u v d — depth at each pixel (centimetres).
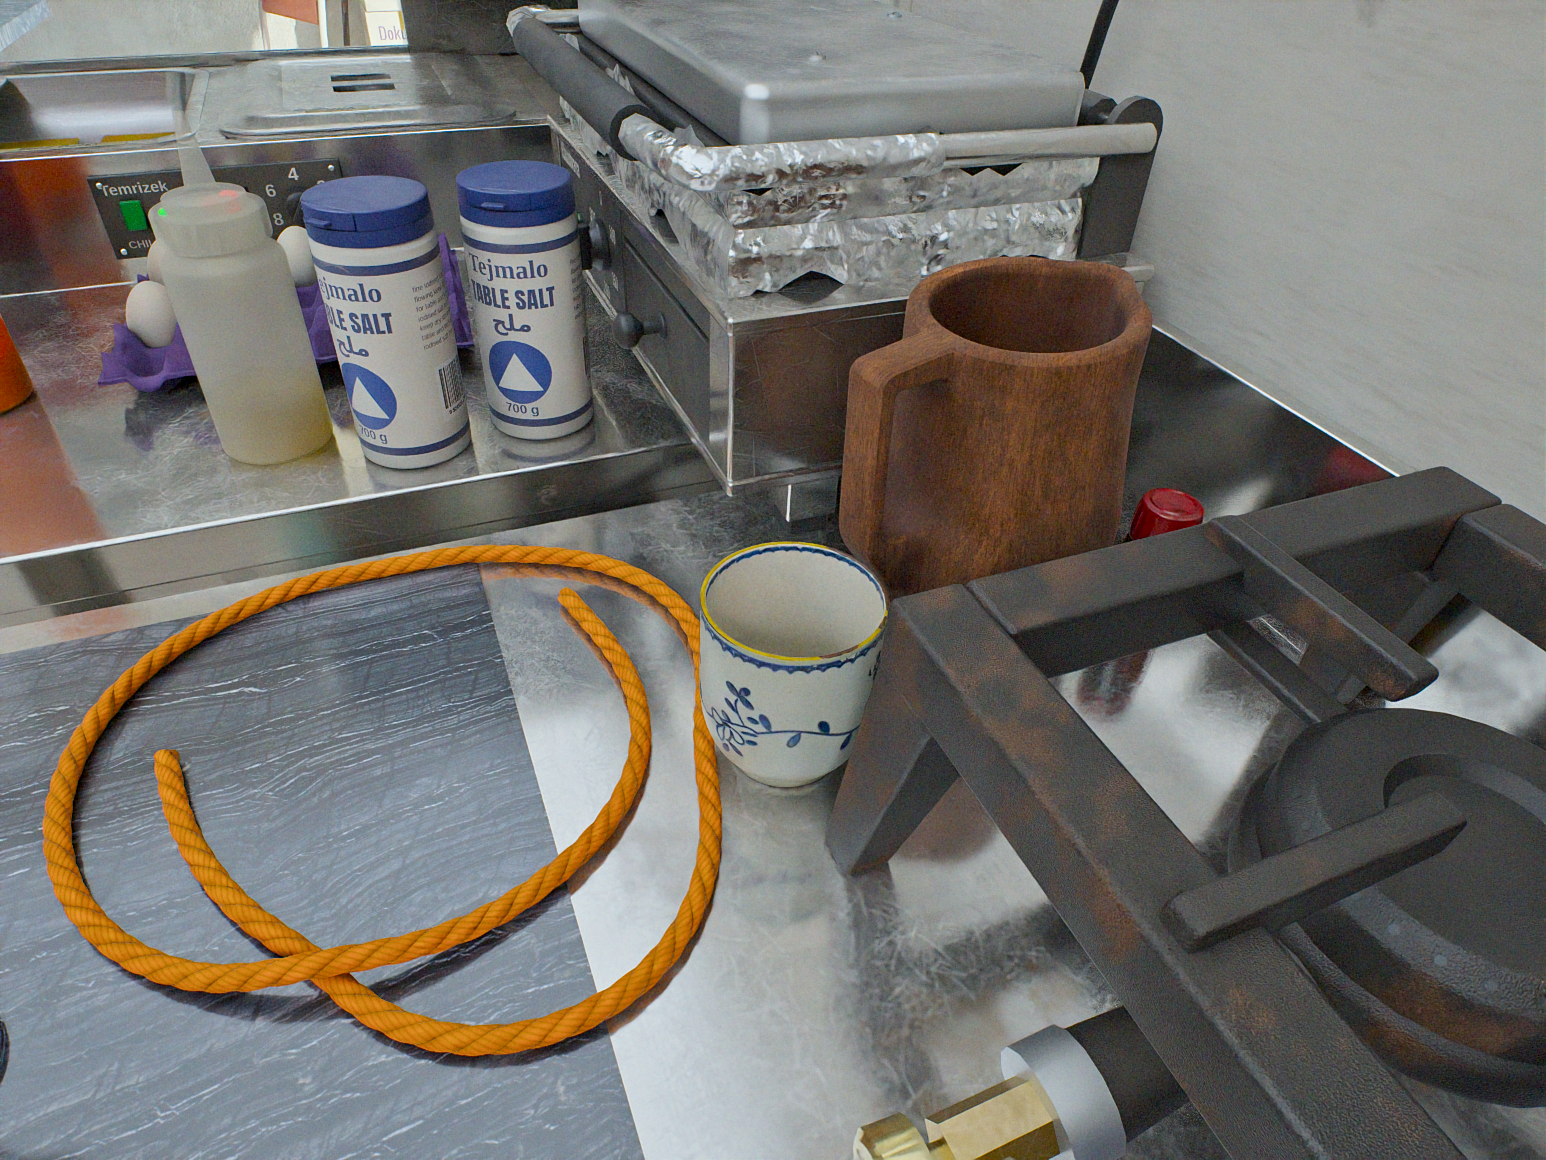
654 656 49.4
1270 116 48.9
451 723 45.0
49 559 55.0
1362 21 43.5
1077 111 51.5
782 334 48.7
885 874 39.7
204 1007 34.0
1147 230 58.4
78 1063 32.2
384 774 42.5
